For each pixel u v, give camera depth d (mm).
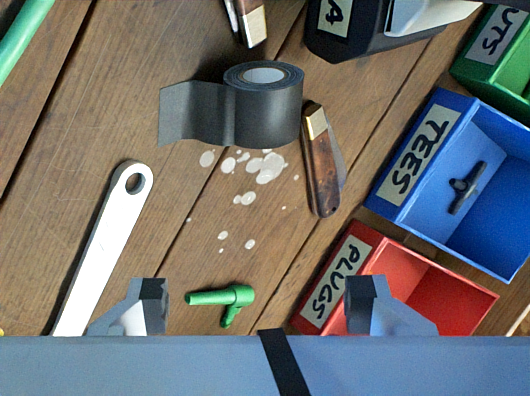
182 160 446
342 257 590
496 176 676
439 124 554
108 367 213
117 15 369
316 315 596
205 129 426
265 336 217
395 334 225
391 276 671
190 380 205
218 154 462
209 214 487
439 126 554
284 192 522
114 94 392
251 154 480
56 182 400
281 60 452
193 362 211
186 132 433
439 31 439
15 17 339
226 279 536
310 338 216
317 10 433
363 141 545
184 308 524
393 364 203
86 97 383
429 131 559
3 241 400
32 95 364
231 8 399
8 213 392
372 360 205
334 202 541
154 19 383
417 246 678
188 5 391
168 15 387
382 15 398
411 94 548
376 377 199
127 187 431
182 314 527
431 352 205
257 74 428
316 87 484
